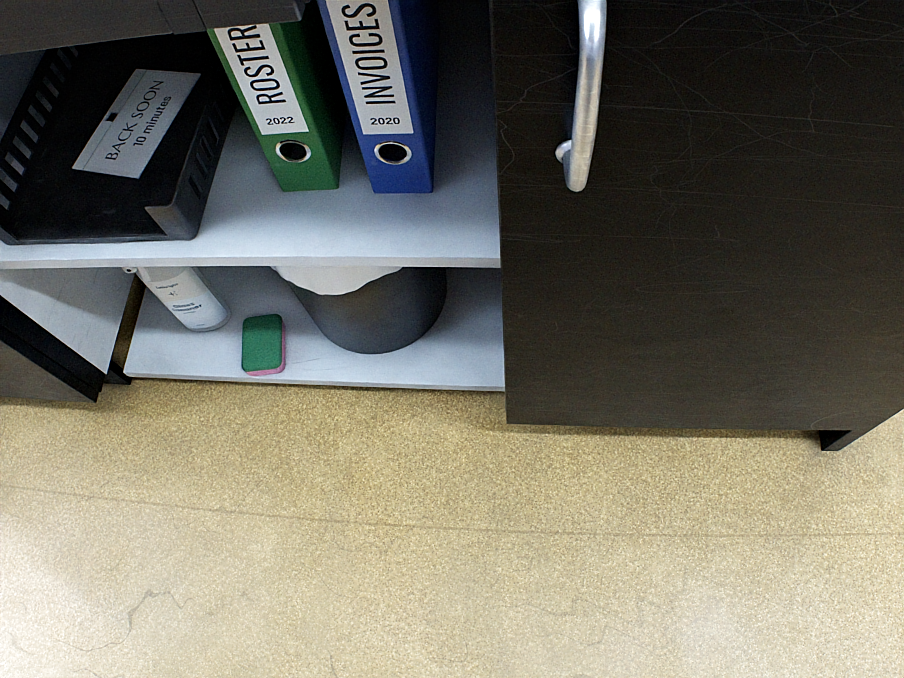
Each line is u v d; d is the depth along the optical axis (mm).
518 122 370
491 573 899
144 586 924
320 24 601
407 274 815
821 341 594
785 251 465
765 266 486
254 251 643
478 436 981
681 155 383
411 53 507
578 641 851
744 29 294
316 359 989
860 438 925
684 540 893
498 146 391
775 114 343
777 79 320
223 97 732
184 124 720
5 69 706
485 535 921
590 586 880
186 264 661
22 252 674
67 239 659
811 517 887
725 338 604
